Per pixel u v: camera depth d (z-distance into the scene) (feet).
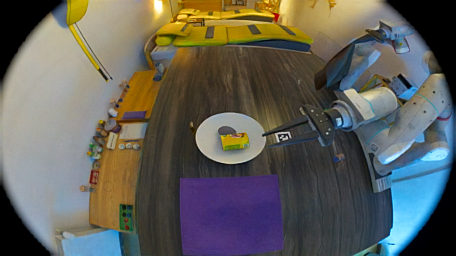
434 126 0.777
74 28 1.551
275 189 1.868
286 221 1.629
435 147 0.731
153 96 4.108
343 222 1.535
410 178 2.504
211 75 3.028
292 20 9.020
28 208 0.851
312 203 1.748
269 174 1.989
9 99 0.765
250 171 2.010
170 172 1.972
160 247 1.383
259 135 2.127
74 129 2.398
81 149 2.592
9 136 0.829
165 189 1.843
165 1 5.443
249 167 2.040
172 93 2.736
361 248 1.194
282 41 4.724
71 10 0.997
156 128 2.330
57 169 1.815
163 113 2.486
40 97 1.421
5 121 0.743
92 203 2.448
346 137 2.317
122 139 3.362
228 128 2.078
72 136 2.335
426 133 0.963
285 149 2.188
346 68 1.844
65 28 1.329
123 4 2.631
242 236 1.524
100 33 2.446
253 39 4.706
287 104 2.654
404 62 2.390
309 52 5.140
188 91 2.764
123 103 3.979
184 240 1.469
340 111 0.960
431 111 0.494
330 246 1.336
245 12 6.878
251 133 2.202
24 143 1.133
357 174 1.944
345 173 1.965
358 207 1.638
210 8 9.165
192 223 1.608
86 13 1.593
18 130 1.014
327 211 1.663
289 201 1.781
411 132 0.671
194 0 8.171
